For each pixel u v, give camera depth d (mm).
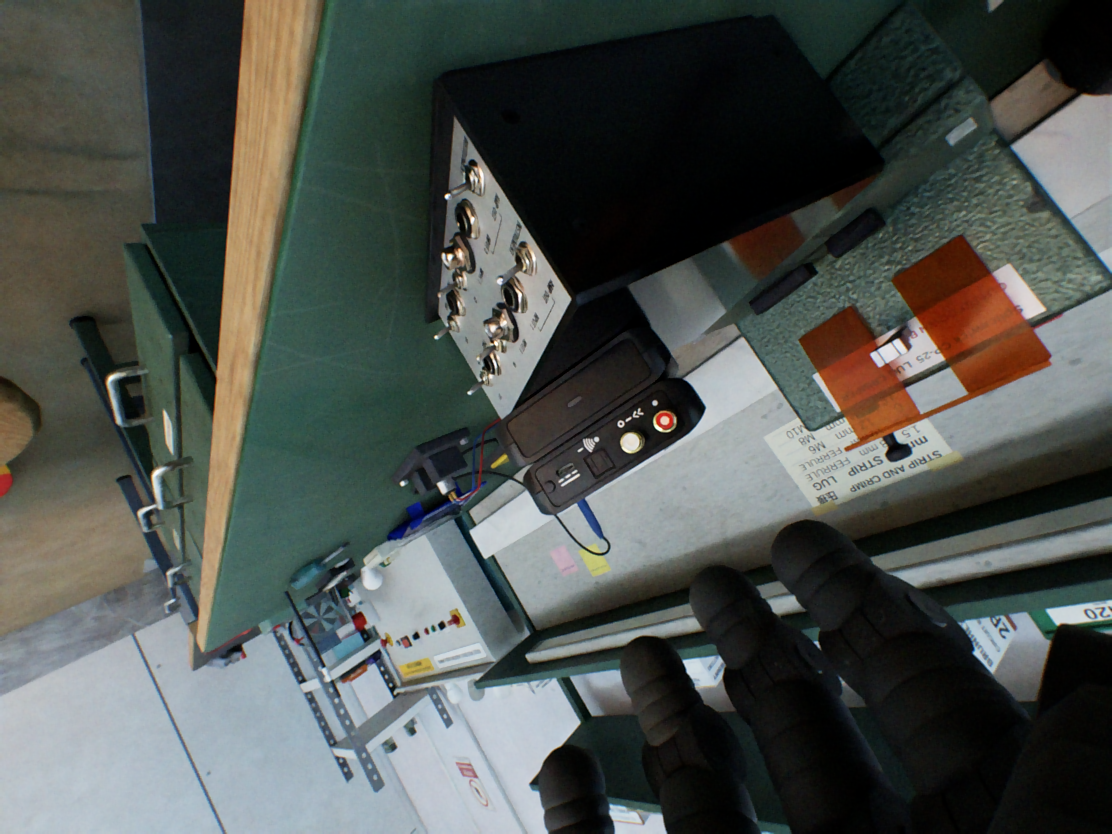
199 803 2788
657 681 96
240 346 226
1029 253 331
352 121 143
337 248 186
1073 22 401
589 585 1254
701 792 81
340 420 336
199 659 1565
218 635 943
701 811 79
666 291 168
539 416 197
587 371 189
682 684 96
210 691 3024
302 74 128
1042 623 467
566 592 1329
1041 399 582
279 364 234
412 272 227
